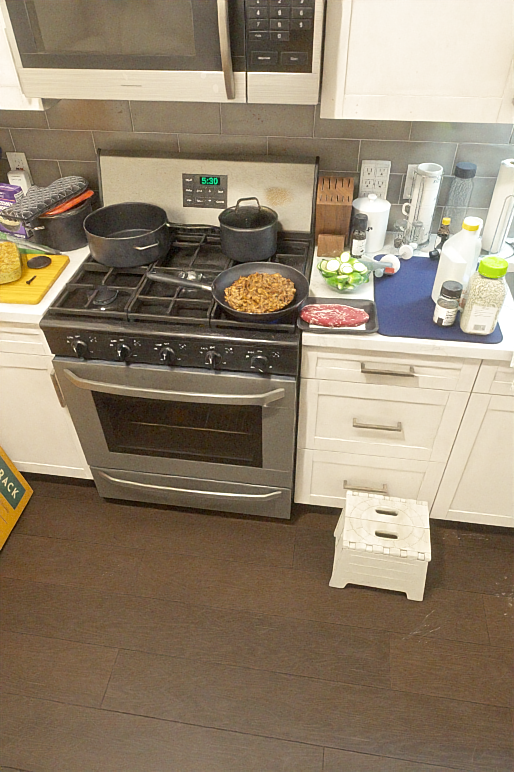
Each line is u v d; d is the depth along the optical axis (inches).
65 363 65.18
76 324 61.31
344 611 72.91
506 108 52.79
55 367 65.89
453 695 65.06
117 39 50.89
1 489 80.42
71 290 65.89
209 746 61.55
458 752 60.74
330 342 59.29
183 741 61.95
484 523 77.48
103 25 50.29
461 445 67.78
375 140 68.70
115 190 73.90
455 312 57.83
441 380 61.41
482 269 53.72
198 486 78.09
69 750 61.48
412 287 65.51
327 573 77.06
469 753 60.65
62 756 61.05
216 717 63.72
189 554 79.62
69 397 69.15
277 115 68.44
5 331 66.43
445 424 65.81
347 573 72.20
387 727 62.67
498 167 68.64
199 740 62.00
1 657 69.17
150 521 83.95
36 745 61.89
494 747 61.04
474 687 65.68
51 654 69.35
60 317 62.26
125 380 65.58
